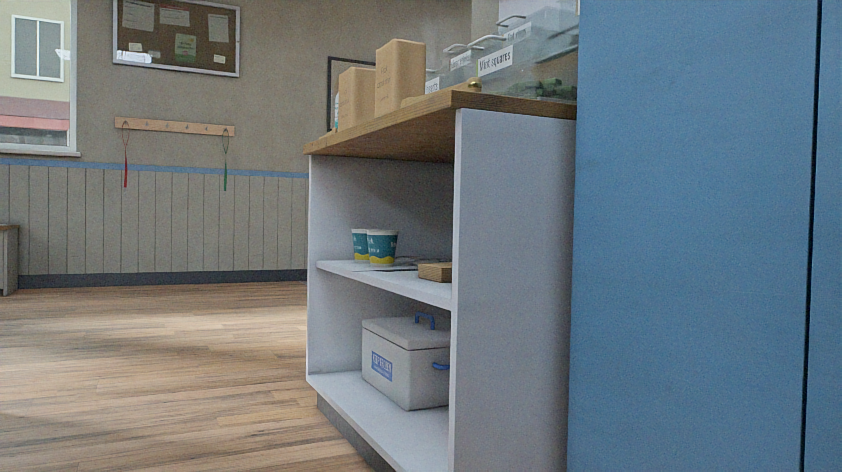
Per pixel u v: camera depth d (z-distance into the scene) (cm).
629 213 90.2
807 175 66.3
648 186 86.9
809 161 66.1
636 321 88.8
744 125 73.2
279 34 492.8
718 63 76.5
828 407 64.1
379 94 126.0
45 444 146.3
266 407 177.4
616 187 92.7
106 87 439.7
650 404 86.2
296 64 499.7
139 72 448.8
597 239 96.4
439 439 128.4
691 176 80.1
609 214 94.0
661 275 84.6
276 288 453.4
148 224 454.5
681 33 81.8
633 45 89.7
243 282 486.3
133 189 449.2
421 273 132.1
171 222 461.7
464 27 567.6
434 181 193.0
